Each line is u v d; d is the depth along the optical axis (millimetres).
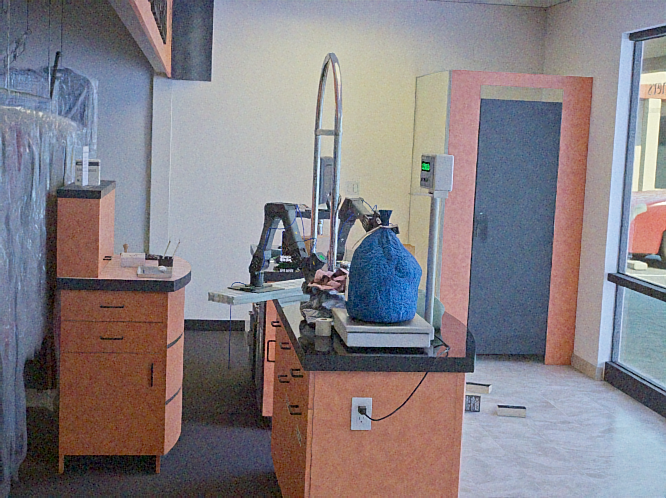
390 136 8382
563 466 5238
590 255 7382
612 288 7145
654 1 6465
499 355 7894
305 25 8183
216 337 8102
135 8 3329
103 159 8087
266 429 5658
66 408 4751
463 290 7470
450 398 3552
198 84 8121
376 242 3629
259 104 8206
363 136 8352
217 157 8209
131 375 4775
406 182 8445
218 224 8272
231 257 8318
